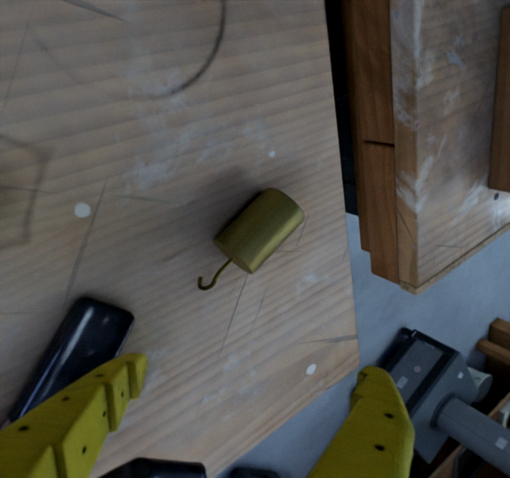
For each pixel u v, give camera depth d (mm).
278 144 236
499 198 455
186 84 194
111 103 178
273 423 309
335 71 445
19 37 153
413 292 418
